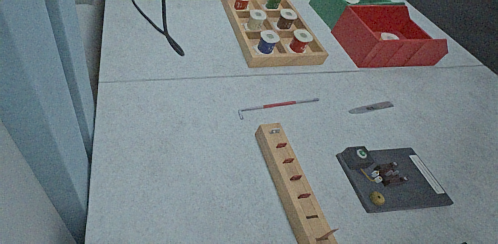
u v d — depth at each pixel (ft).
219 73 1.720
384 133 1.475
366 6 1.903
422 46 1.705
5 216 0.677
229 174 1.284
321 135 1.449
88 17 2.072
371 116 1.548
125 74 1.679
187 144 1.379
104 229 1.106
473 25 7.076
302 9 2.252
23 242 0.781
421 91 1.695
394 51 1.727
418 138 1.464
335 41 1.989
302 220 1.078
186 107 1.532
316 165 1.334
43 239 0.950
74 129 0.985
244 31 1.872
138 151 1.341
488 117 1.581
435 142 1.452
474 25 7.078
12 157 0.723
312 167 1.326
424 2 7.740
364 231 1.145
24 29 0.546
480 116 1.583
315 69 1.783
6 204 0.683
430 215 1.200
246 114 1.519
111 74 1.674
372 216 1.186
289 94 1.630
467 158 1.396
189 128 1.442
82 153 1.127
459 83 1.756
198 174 1.277
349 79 1.736
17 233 0.743
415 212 1.206
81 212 1.145
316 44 1.832
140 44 1.871
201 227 1.127
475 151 1.426
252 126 1.468
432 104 1.628
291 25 2.008
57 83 0.776
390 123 1.521
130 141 1.376
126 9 2.140
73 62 0.995
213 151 1.359
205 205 1.186
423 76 1.785
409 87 1.713
